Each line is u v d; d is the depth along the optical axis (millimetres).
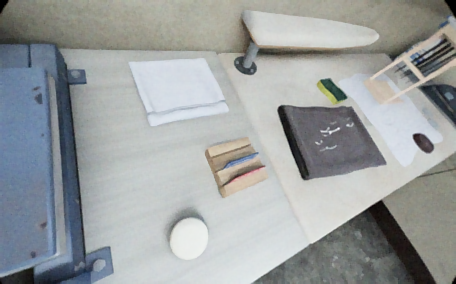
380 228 1562
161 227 322
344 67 812
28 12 355
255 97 546
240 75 570
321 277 1236
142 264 291
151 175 356
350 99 707
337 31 590
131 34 459
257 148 464
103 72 426
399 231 1445
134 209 322
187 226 280
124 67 450
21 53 337
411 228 1376
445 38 644
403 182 582
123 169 345
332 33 571
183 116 419
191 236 275
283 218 400
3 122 214
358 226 1515
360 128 585
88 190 313
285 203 418
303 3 565
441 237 1237
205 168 397
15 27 367
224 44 593
